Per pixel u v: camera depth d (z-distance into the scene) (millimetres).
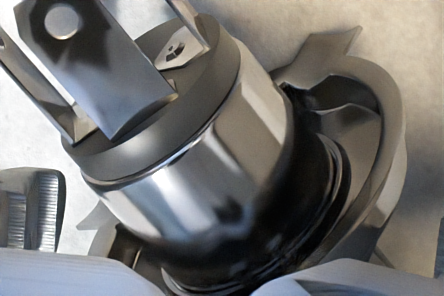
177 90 133
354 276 83
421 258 169
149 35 148
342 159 144
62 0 127
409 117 165
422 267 169
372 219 133
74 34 128
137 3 165
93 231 172
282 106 139
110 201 138
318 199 139
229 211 135
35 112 169
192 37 139
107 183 137
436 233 168
